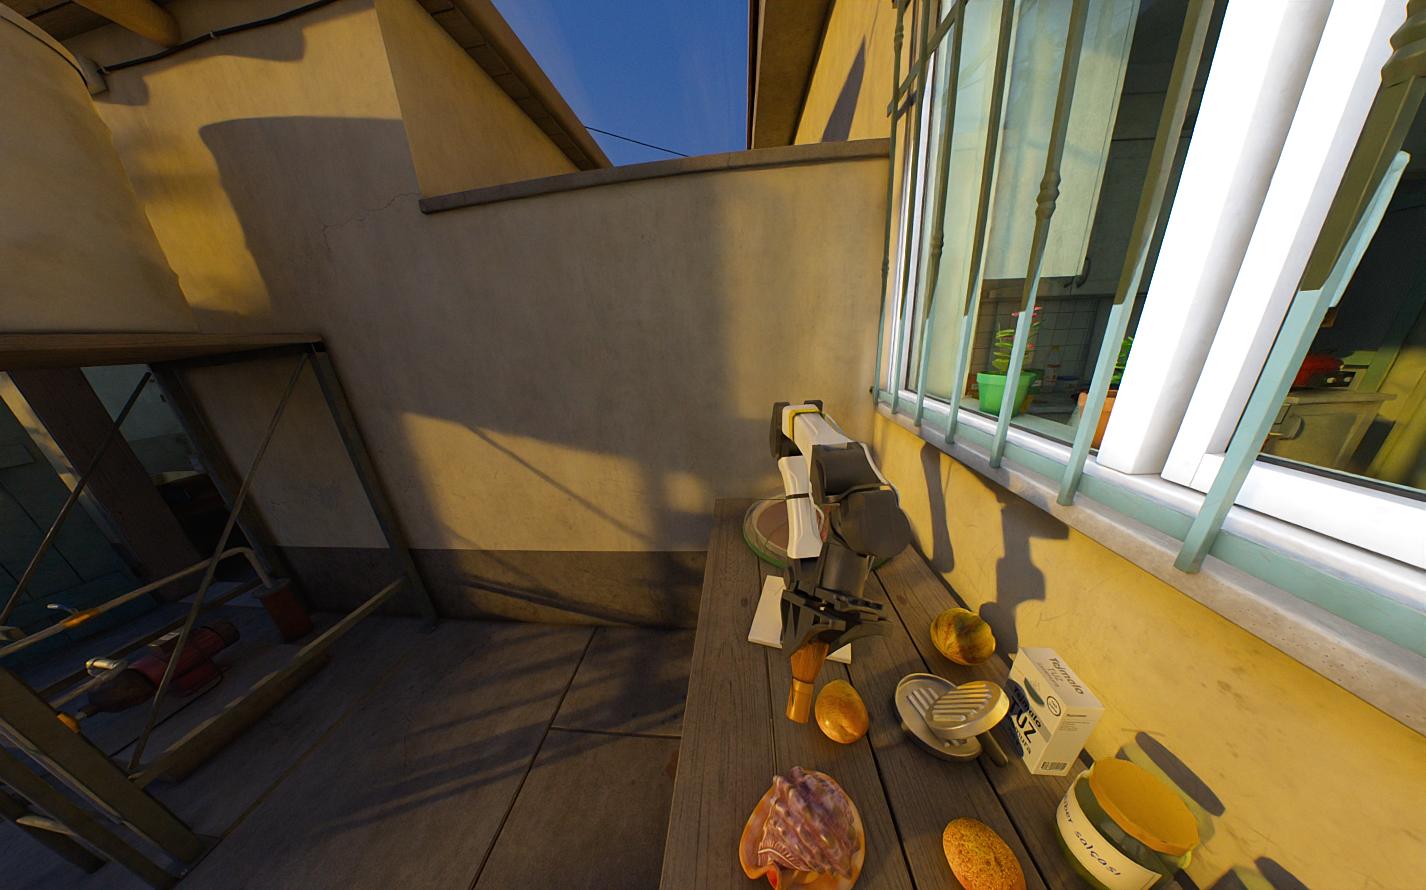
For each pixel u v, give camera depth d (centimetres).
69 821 67.0
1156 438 36.6
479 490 143.5
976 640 53.1
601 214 104.3
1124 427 38.6
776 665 60.3
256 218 111.7
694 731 50.4
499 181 143.3
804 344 113.2
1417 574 20.5
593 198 102.9
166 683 83.8
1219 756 29.8
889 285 100.6
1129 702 38.1
